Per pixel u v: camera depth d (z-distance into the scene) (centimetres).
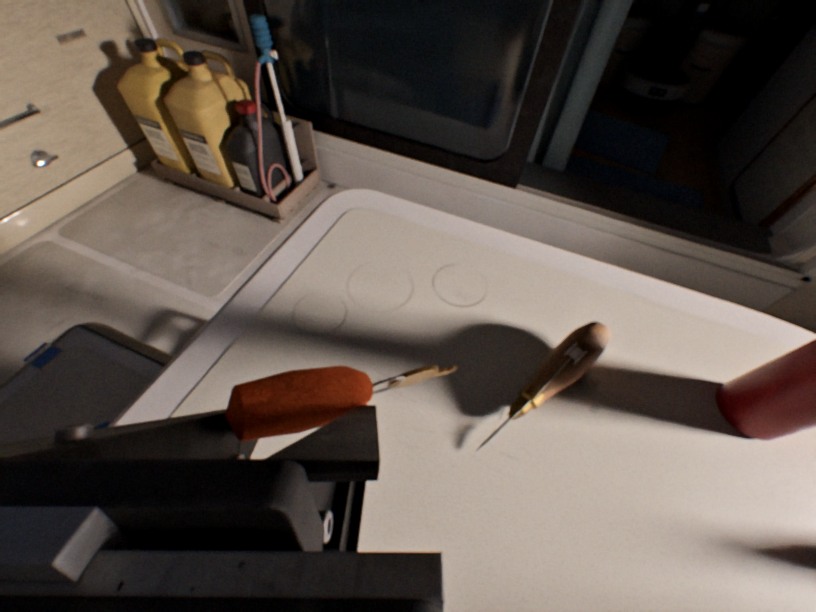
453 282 38.2
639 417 30.4
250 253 136.0
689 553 24.7
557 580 23.3
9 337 109.0
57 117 128.2
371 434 7.7
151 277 126.3
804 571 24.5
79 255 130.1
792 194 124.2
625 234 127.5
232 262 132.7
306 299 35.6
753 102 174.8
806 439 30.2
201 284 125.7
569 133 133.3
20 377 56.5
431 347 33.2
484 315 35.8
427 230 42.9
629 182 177.8
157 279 126.0
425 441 28.1
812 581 24.2
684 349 34.9
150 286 123.8
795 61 154.1
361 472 5.2
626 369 33.1
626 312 37.2
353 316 34.7
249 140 126.9
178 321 116.1
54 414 53.3
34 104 121.3
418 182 145.1
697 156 201.6
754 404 28.0
